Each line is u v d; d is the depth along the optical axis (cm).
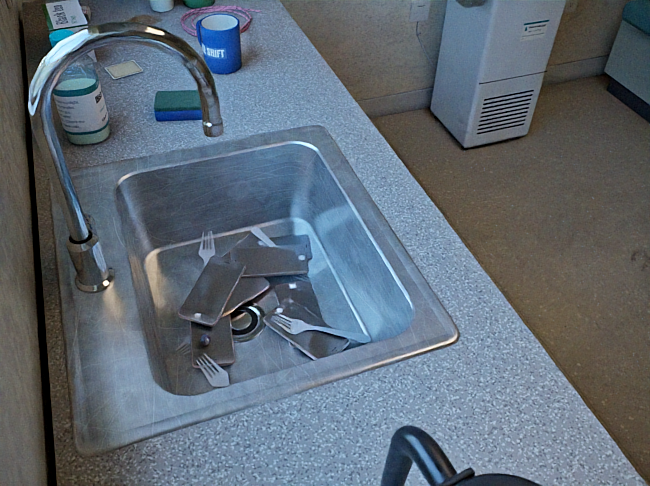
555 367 79.4
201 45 133.3
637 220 238.7
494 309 86.1
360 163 109.4
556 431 73.0
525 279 215.4
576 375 187.6
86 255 82.3
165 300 108.3
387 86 278.1
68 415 73.2
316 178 114.7
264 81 128.7
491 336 82.8
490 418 74.0
